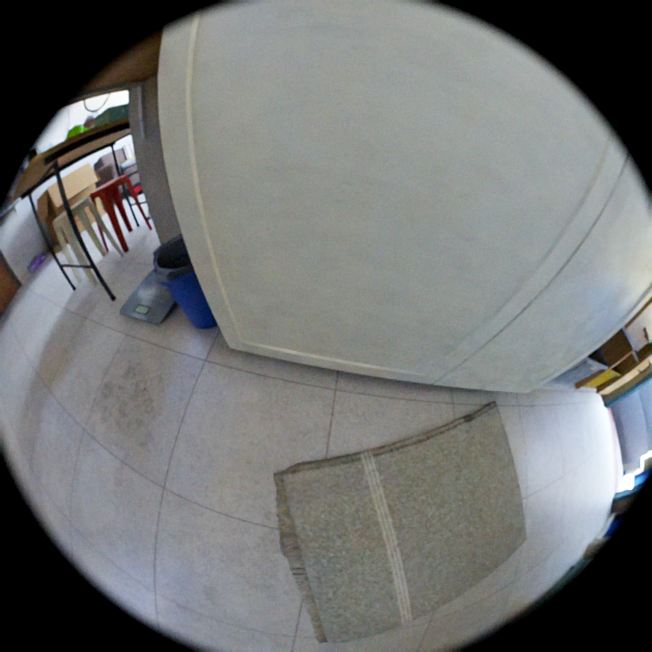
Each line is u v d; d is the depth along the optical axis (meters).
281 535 0.312
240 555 0.256
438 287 0.263
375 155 0.144
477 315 0.291
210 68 0.058
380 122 0.116
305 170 0.165
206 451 0.401
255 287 0.315
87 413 0.329
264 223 0.221
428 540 0.310
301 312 0.352
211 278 0.296
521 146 0.085
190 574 0.175
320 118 0.119
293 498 0.372
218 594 0.156
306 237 0.233
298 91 0.096
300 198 0.192
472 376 0.471
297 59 0.066
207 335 0.593
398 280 0.267
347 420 0.511
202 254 0.256
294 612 0.160
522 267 0.198
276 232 0.231
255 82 0.084
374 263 0.251
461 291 0.260
